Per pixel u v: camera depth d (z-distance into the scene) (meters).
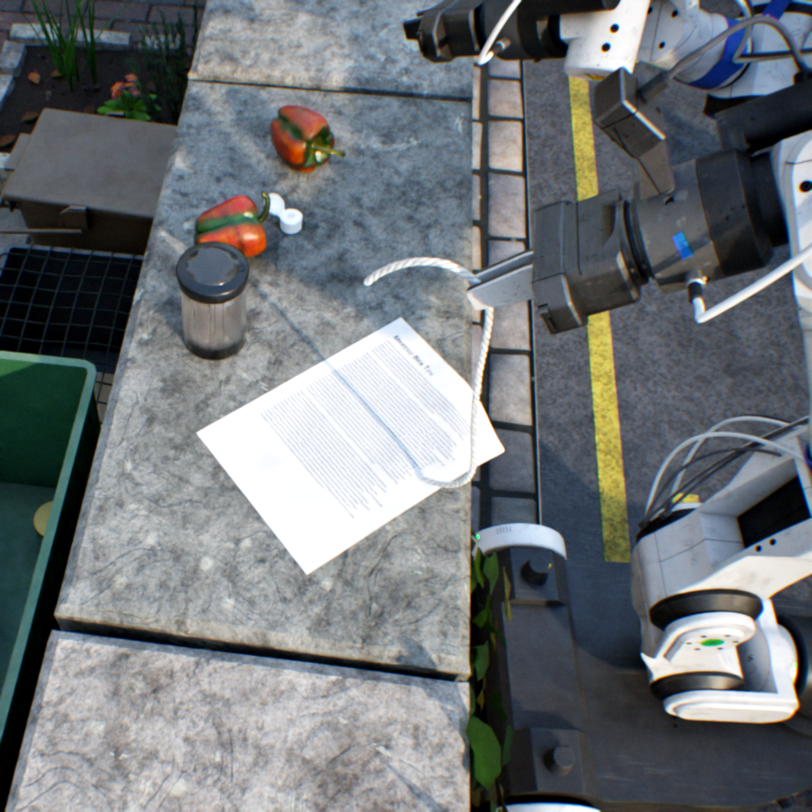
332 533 0.989
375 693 0.900
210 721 0.887
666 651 1.345
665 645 1.325
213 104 1.345
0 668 1.354
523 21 0.948
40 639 1.110
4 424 1.363
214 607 0.946
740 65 0.986
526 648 1.711
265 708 0.893
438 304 1.149
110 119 2.156
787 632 1.575
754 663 1.594
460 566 0.967
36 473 1.475
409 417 1.062
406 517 0.996
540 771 1.578
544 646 1.713
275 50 1.407
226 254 1.028
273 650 0.946
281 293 1.160
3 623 1.390
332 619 0.941
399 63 1.390
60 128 2.141
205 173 1.272
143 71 2.720
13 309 2.090
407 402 1.072
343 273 1.175
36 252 2.035
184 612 0.944
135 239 2.077
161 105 2.563
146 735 0.880
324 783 0.857
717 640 1.273
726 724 1.660
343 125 1.319
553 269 0.688
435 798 0.850
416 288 1.162
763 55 0.933
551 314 0.690
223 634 0.938
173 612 0.944
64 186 2.044
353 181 1.260
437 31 1.021
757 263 0.640
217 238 1.133
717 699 1.520
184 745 0.875
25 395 1.290
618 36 0.892
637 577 1.448
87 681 0.908
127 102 2.644
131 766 0.865
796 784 1.606
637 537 1.374
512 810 1.588
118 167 2.074
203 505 1.007
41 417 1.333
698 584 1.242
